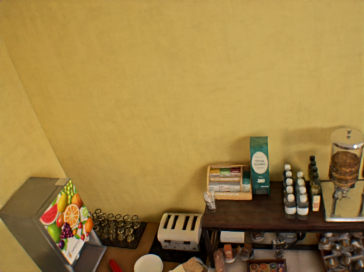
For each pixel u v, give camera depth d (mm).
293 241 1856
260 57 1458
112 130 1949
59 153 2205
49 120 2040
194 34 1473
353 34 1280
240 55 1477
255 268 1722
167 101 1728
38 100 1963
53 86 1865
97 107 1873
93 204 2455
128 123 1885
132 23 1514
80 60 1711
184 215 2081
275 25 1354
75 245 1811
